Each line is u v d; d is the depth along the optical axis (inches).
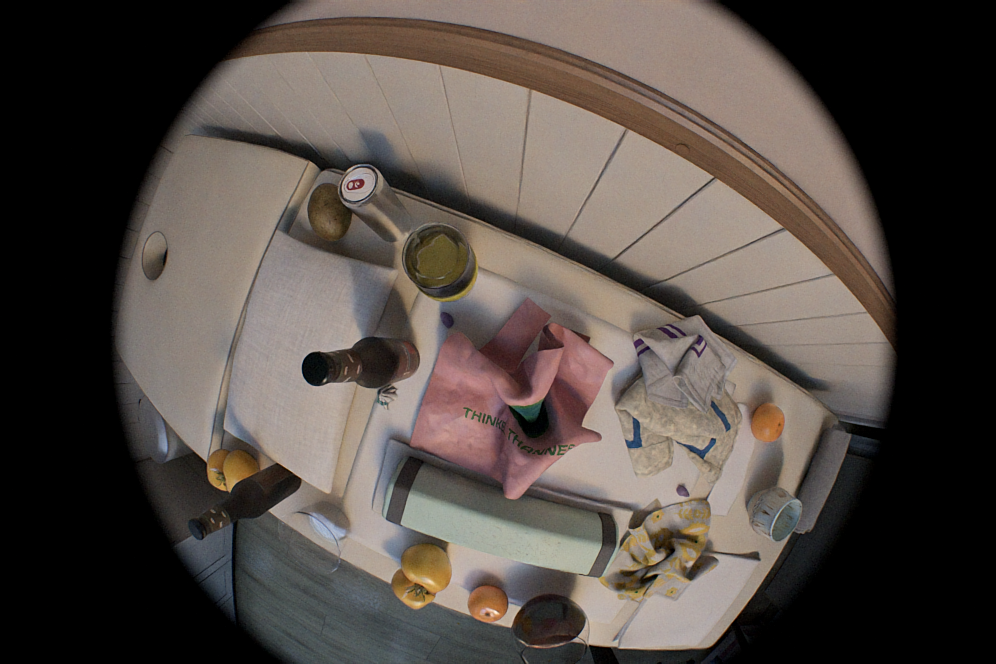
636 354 18.35
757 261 12.47
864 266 7.15
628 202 13.94
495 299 18.48
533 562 15.21
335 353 10.09
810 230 7.69
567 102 9.06
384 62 10.05
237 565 43.58
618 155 11.10
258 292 16.01
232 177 18.99
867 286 7.37
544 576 17.85
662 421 16.54
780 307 14.79
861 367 13.52
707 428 16.06
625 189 13.07
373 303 16.49
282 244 16.69
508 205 20.32
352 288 16.16
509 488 15.08
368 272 16.60
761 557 17.79
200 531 8.98
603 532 15.82
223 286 18.66
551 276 18.65
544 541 15.25
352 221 18.73
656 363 17.21
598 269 24.48
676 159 9.69
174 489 32.35
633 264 20.45
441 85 10.84
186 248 18.80
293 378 15.48
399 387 18.31
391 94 12.31
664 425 16.48
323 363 9.10
